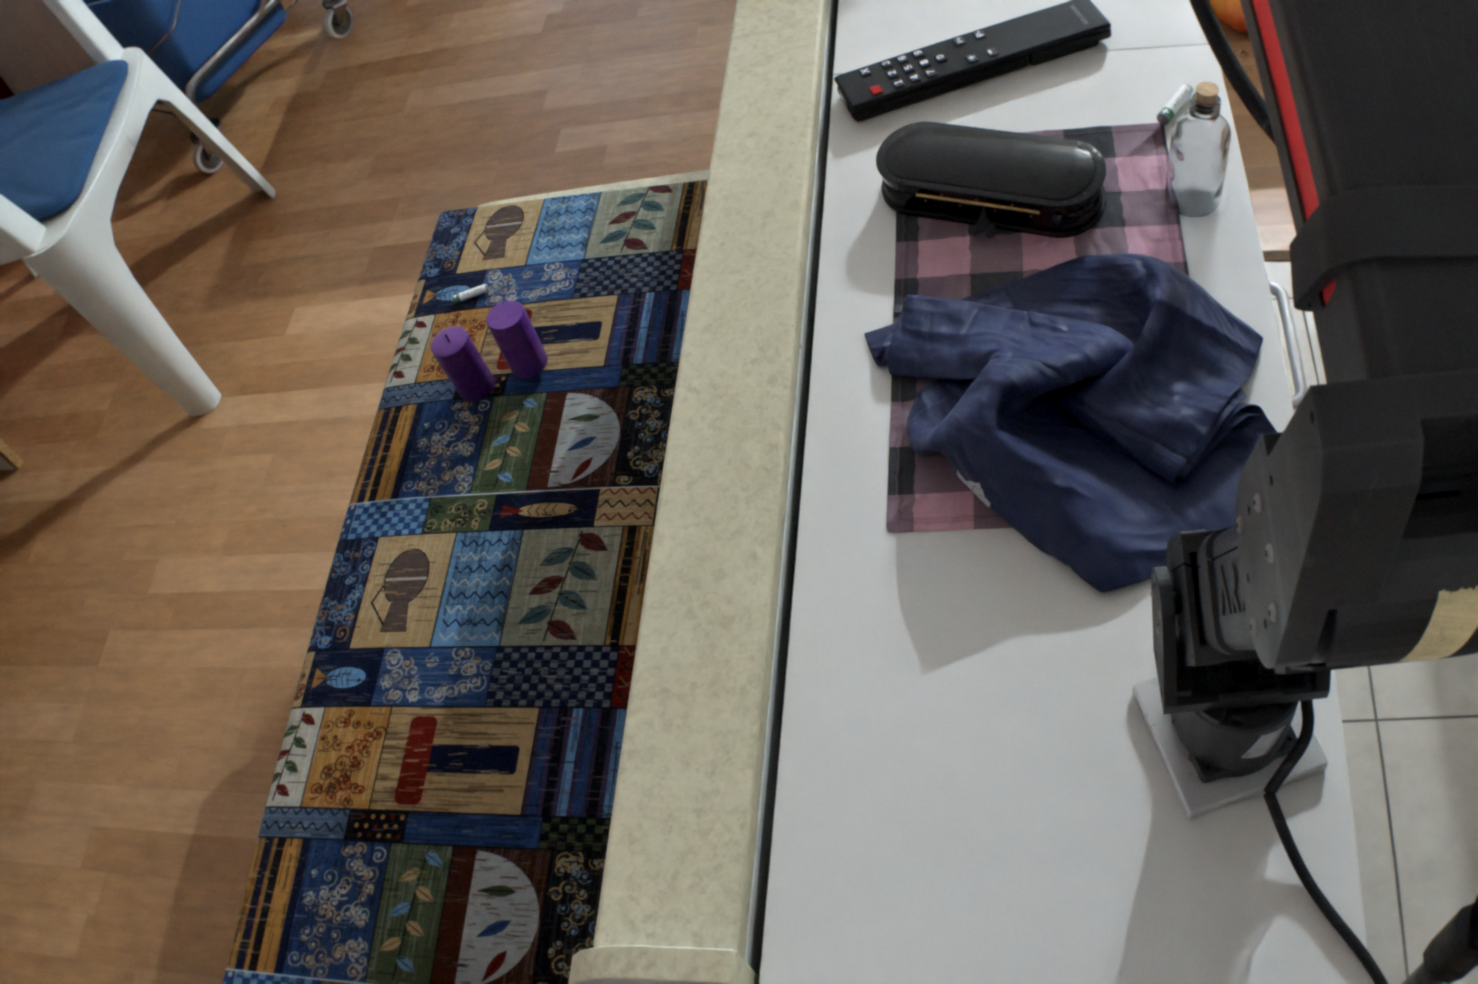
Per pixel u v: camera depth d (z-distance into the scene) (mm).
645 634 763
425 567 1288
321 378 2139
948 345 835
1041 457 752
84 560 2044
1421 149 275
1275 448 306
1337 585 298
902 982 642
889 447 821
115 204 2597
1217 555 502
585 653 1192
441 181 2353
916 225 920
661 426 1319
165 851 1707
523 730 1163
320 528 1958
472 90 2493
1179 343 785
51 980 1635
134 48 2137
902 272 899
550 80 2450
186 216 2500
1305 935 606
